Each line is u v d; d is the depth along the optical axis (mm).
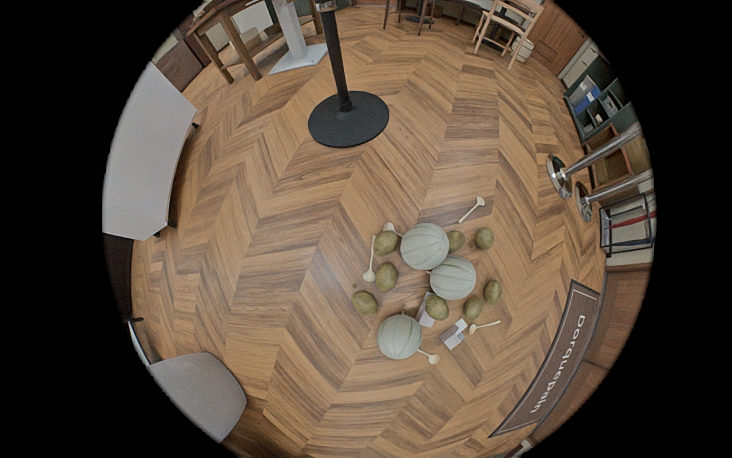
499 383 427
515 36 990
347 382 461
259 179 644
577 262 547
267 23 1272
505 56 1025
